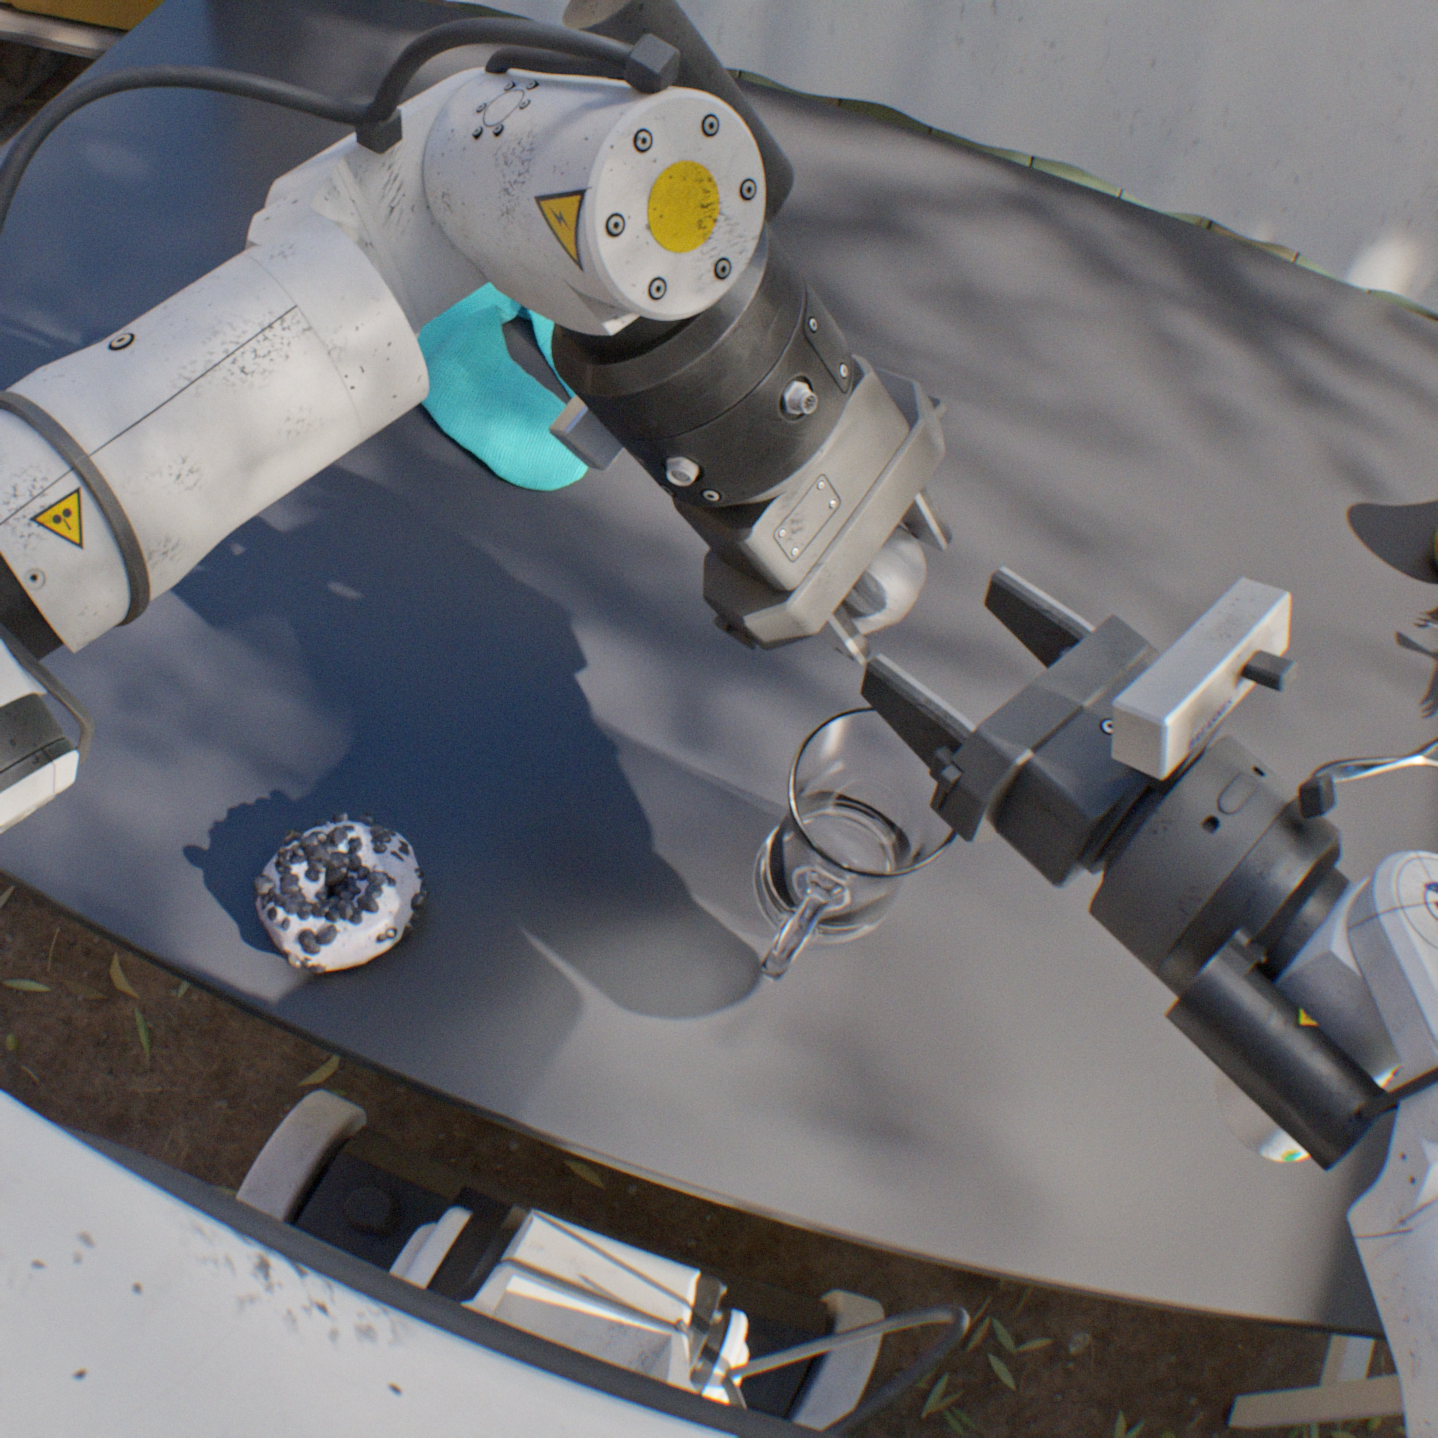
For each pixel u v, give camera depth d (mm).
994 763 437
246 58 1141
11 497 332
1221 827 374
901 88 1052
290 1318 55
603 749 680
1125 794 412
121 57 1155
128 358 355
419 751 684
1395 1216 249
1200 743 385
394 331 367
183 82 397
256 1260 60
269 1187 959
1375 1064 306
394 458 823
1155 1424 820
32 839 649
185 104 1096
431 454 824
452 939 609
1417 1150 252
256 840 649
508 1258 525
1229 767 390
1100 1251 453
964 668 697
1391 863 329
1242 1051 321
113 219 995
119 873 636
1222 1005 332
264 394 354
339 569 767
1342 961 318
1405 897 313
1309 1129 292
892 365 862
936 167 1011
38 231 989
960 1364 923
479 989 589
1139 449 800
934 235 953
